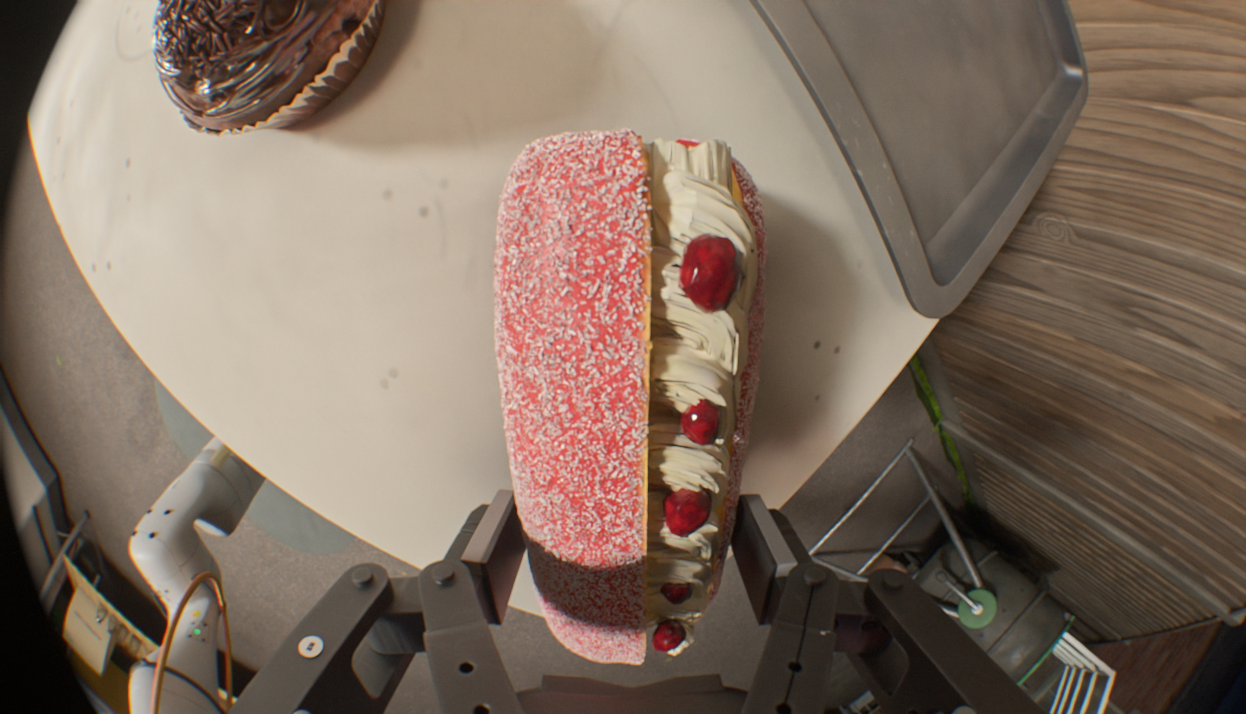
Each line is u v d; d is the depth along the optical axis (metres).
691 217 0.070
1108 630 1.352
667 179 0.071
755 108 0.122
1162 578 0.640
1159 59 0.162
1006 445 1.199
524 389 0.078
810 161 0.136
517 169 0.072
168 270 0.059
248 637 0.659
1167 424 0.441
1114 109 0.255
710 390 0.083
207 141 0.056
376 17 0.065
